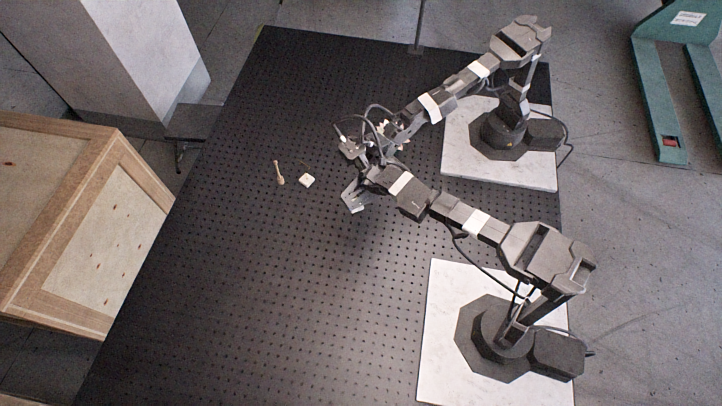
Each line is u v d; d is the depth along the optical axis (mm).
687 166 2255
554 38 2826
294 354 926
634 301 1850
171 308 978
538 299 698
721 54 2754
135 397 880
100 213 1442
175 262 1040
